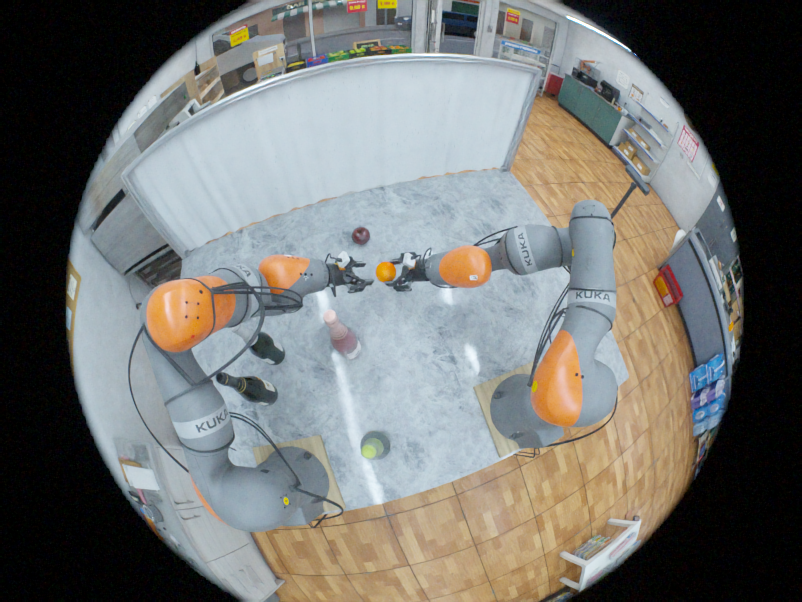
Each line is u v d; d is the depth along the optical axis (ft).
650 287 6.872
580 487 4.487
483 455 2.683
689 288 5.651
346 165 3.758
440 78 2.755
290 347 3.164
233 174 3.040
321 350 3.164
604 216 1.673
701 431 3.723
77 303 1.771
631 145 9.340
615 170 9.767
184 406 1.134
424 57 2.313
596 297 1.715
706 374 4.319
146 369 4.302
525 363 3.134
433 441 2.759
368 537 4.181
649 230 8.114
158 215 2.842
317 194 4.043
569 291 1.968
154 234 3.575
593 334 1.657
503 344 3.236
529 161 9.070
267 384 2.705
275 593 2.862
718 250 5.217
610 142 10.310
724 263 4.831
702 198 5.780
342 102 2.771
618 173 9.687
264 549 3.707
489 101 3.251
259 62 7.776
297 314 3.346
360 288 2.874
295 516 1.889
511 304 3.463
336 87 2.541
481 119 3.573
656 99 5.301
